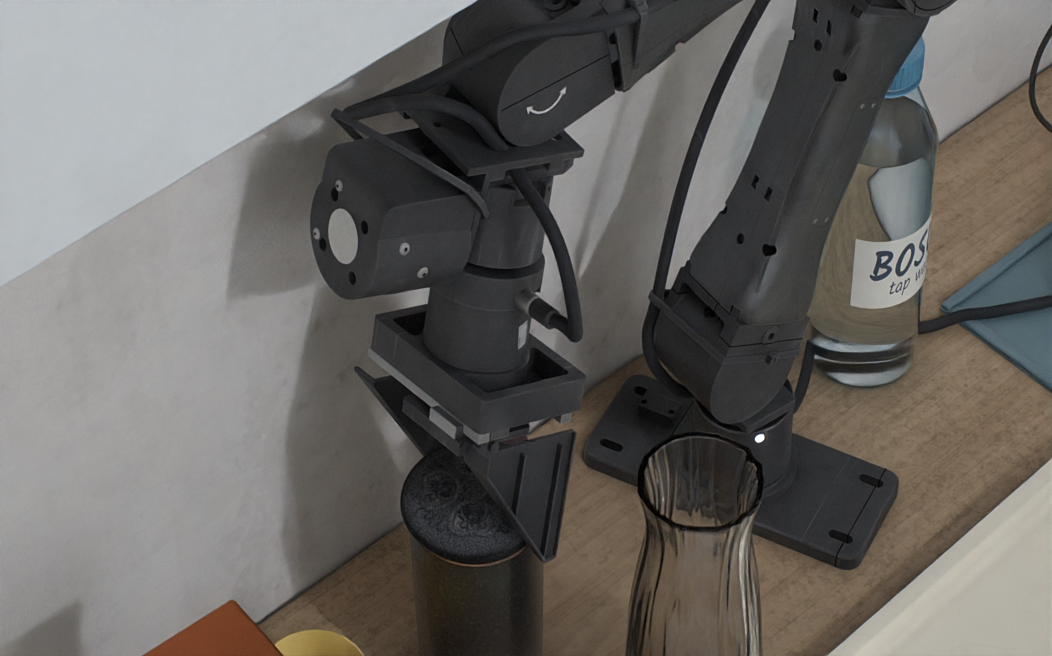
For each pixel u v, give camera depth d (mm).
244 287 1515
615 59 1436
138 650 1608
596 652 1651
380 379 1525
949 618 1659
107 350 1462
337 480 1662
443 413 1471
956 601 1668
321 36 1130
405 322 1520
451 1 1176
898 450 1757
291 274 1537
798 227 1593
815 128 1565
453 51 1415
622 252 1754
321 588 1687
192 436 1546
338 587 1688
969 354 1814
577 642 1656
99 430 1489
